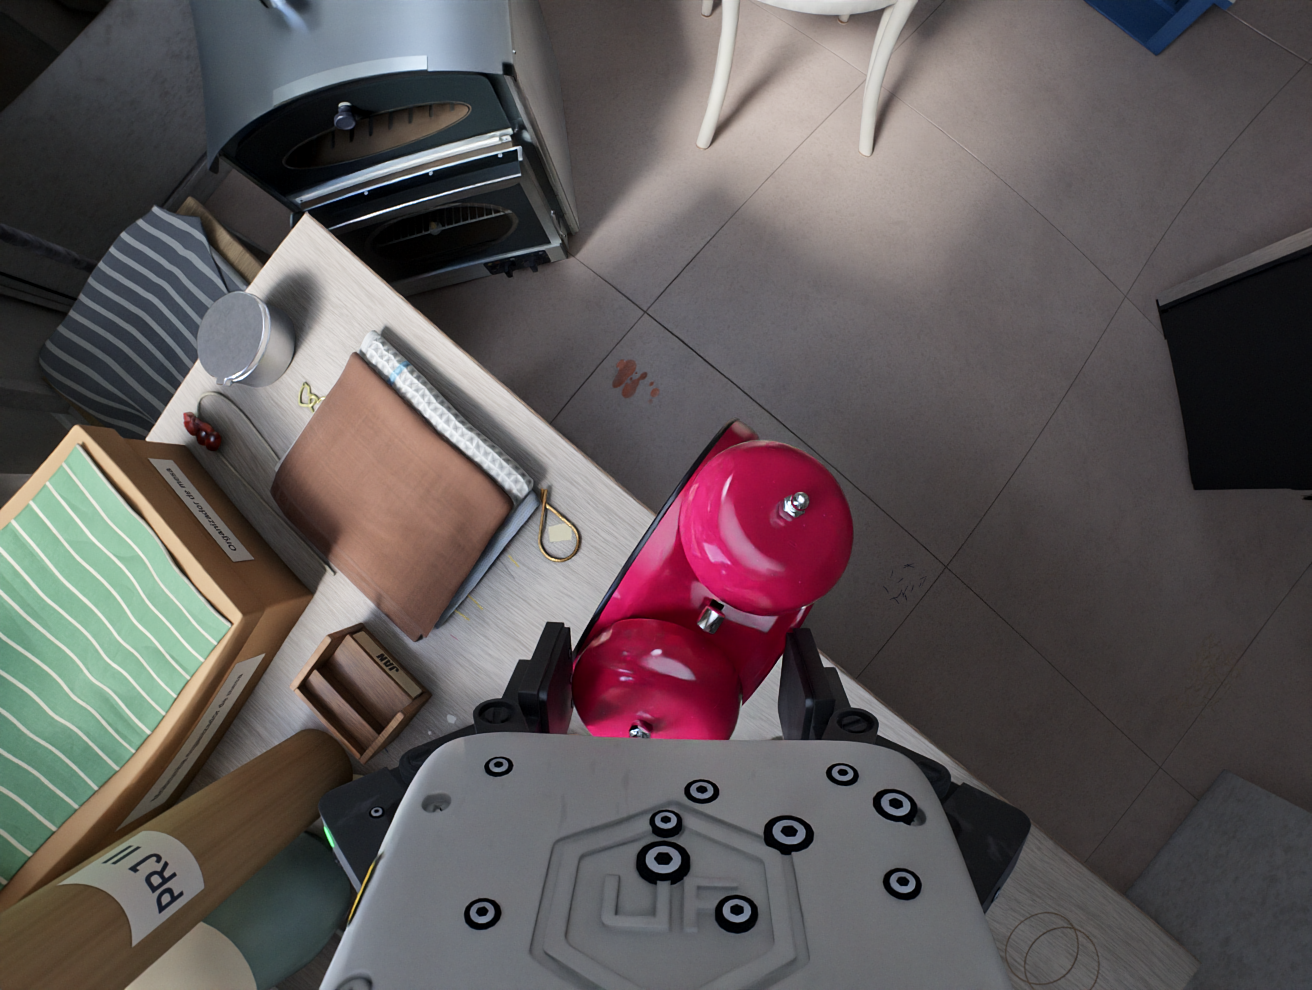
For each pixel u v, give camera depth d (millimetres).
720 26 1255
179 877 284
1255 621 1188
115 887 264
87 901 255
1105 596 1197
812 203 1235
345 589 480
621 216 1240
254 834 338
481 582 478
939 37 1248
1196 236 1222
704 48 1253
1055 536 1204
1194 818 1157
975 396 1217
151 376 748
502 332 1235
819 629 1206
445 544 459
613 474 1222
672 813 95
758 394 1223
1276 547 1193
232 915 374
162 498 392
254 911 381
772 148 1241
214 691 397
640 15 1259
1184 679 1186
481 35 645
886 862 84
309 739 454
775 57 1250
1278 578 1191
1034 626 1198
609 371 1229
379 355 469
